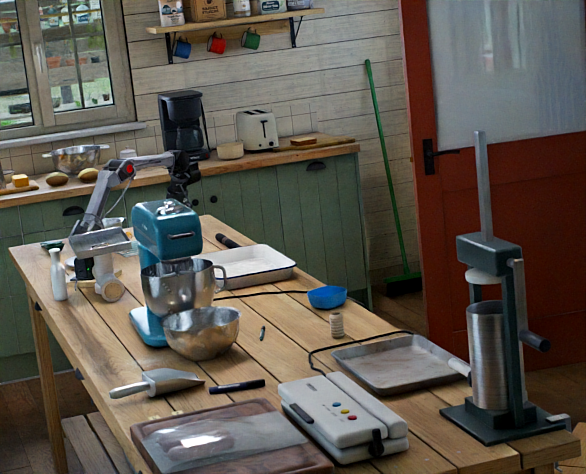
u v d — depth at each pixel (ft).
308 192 21.473
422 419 9.038
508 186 17.973
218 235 15.303
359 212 21.852
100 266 13.235
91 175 20.455
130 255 15.132
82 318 12.627
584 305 18.570
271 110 23.002
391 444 8.394
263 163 21.002
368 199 23.912
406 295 23.263
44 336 16.278
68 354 13.139
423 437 8.713
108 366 11.011
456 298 18.128
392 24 23.462
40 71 21.693
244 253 14.269
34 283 14.284
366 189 23.869
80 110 22.026
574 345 18.608
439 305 18.044
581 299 18.542
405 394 9.569
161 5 21.593
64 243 15.686
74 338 11.966
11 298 20.237
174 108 21.231
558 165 18.023
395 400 9.467
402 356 10.421
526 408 8.642
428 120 17.495
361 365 10.309
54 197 20.039
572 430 16.306
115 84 22.124
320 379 9.385
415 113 17.437
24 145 21.594
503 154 17.819
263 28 22.642
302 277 13.294
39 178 21.459
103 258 13.203
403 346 10.655
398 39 23.549
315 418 8.647
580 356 18.662
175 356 11.097
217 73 22.607
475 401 8.757
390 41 23.508
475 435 8.557
